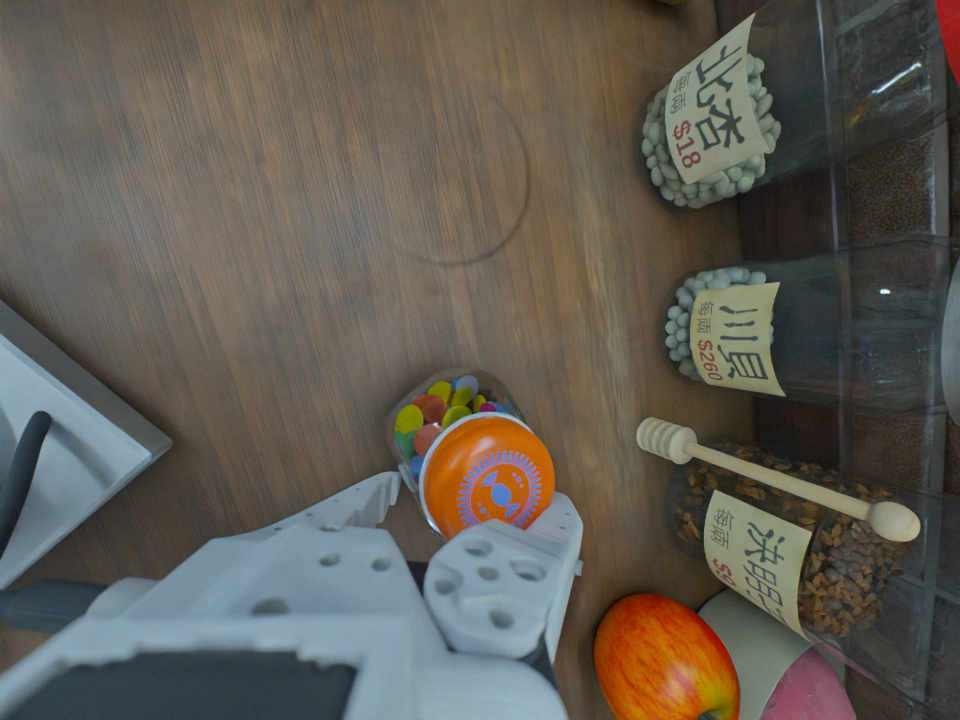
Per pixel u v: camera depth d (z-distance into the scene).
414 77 0.144
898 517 0.105
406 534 0.161
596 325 0.187
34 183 0.107
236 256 0.128
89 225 0.113
